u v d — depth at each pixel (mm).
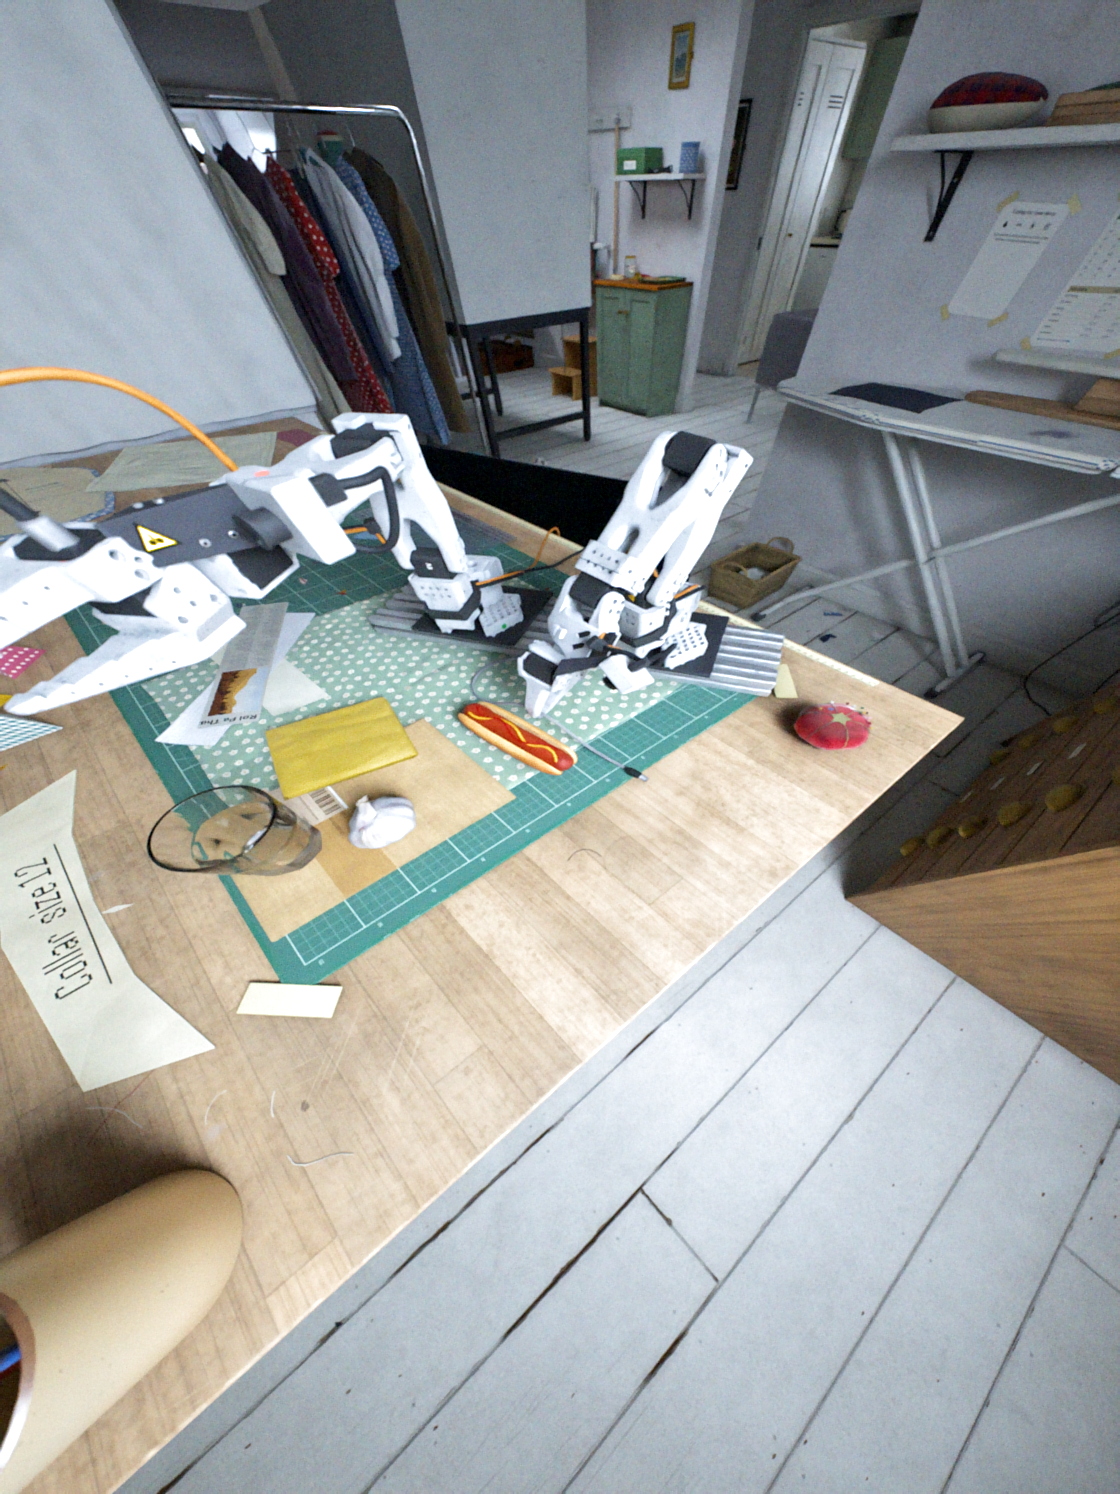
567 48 1882
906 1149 891
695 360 3493
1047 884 686
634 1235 823
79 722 493
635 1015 312
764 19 2869
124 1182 262
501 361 4639
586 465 3101
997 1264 795
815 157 3635
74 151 806
